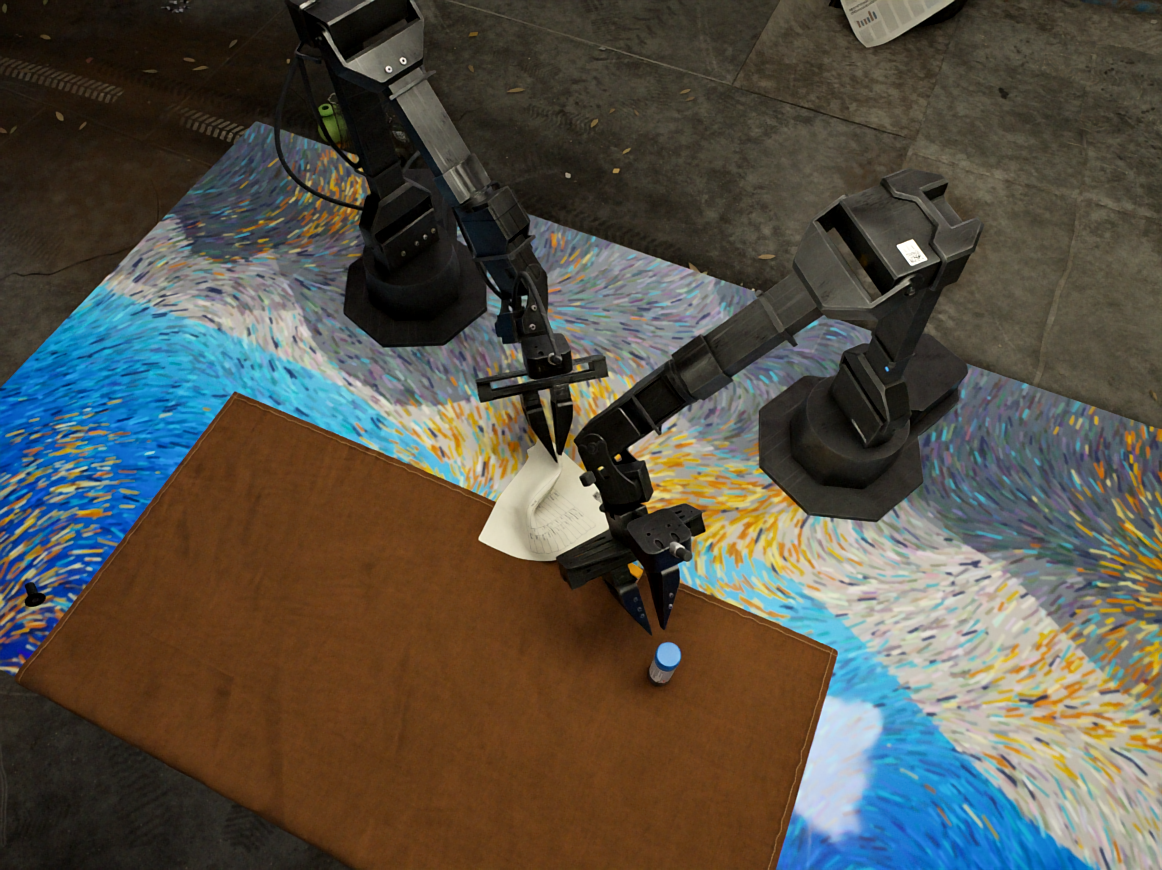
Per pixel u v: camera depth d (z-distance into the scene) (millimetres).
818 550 952
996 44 2741
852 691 871
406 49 769
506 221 815
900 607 918
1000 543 957
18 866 1430
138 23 2625
